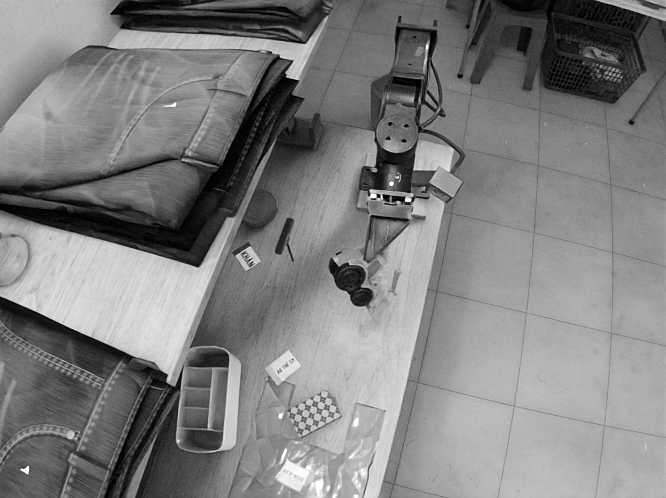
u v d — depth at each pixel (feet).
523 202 6.407
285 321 3.272
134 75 1.466
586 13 7.632
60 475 0.969
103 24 1.912
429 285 5.933
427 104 2.418
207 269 1.403
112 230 1.336
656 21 8.338
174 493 2.767
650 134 6.873
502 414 5.125
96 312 1.360
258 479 2.789
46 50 1.629
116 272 1.420
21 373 1.119
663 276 5.724
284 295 3.363
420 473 4.902
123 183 1.203
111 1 1.909
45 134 1.334
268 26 1.833
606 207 6.284
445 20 8.390
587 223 6.185
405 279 3.358
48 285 1.415
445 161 3.817
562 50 7.039
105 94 1.417
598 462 4.746
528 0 5.987
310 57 1.840
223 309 3.343
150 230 1.250
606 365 5.262
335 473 2.781
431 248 3.457
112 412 1.083
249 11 1.769
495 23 6.412
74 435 1.027
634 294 5.648
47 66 1.664
